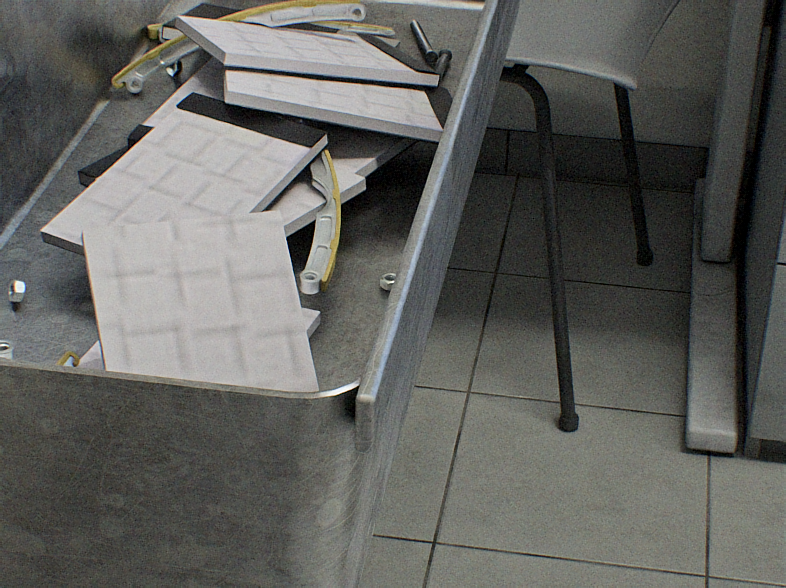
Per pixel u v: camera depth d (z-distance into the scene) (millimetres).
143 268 936
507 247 2493
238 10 1435
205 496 713
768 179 2127
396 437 928
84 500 727
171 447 700
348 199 1158
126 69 1334
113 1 1357
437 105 1247
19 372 689
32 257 1126
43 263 1120
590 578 1877
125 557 744
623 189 2654
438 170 832
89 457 711
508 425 2117
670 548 1923
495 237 2517
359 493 738
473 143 1146
